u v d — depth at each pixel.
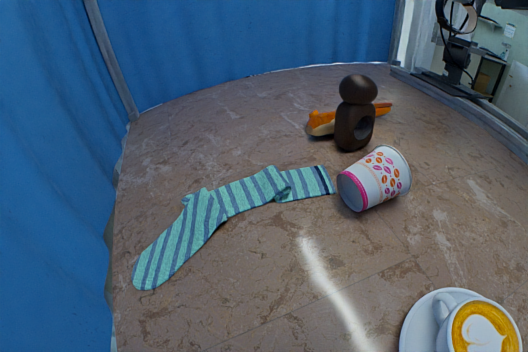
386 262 0.301
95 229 0.318
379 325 0.264
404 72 0.617
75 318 0.202
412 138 0.445
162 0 0.316
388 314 0.270
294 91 0.572
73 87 0.252
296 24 0.556
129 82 0.494
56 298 0.178
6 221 0.121
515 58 1.571
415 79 0.599
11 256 0.121
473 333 0.198
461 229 0.327
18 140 0.126
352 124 0.352
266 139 0.439
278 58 0.658
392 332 0.260
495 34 1.542
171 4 0.343
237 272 0.298
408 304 0.275
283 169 0.389
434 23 0.577
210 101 0.572
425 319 0.254
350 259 0.303
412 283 0.287
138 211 0.360
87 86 0.297
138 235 0.334
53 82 0.176
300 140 0.433
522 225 0.336
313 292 0.284
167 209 0.357
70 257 0.229
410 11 0.573
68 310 0.193
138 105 0.576
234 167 0.398
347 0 0.504
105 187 0.350
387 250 0.309
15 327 0.119
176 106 0.583
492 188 0.377
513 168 0.419
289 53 0.650
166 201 0.366
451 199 0.357
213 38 0.506
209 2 0.390
